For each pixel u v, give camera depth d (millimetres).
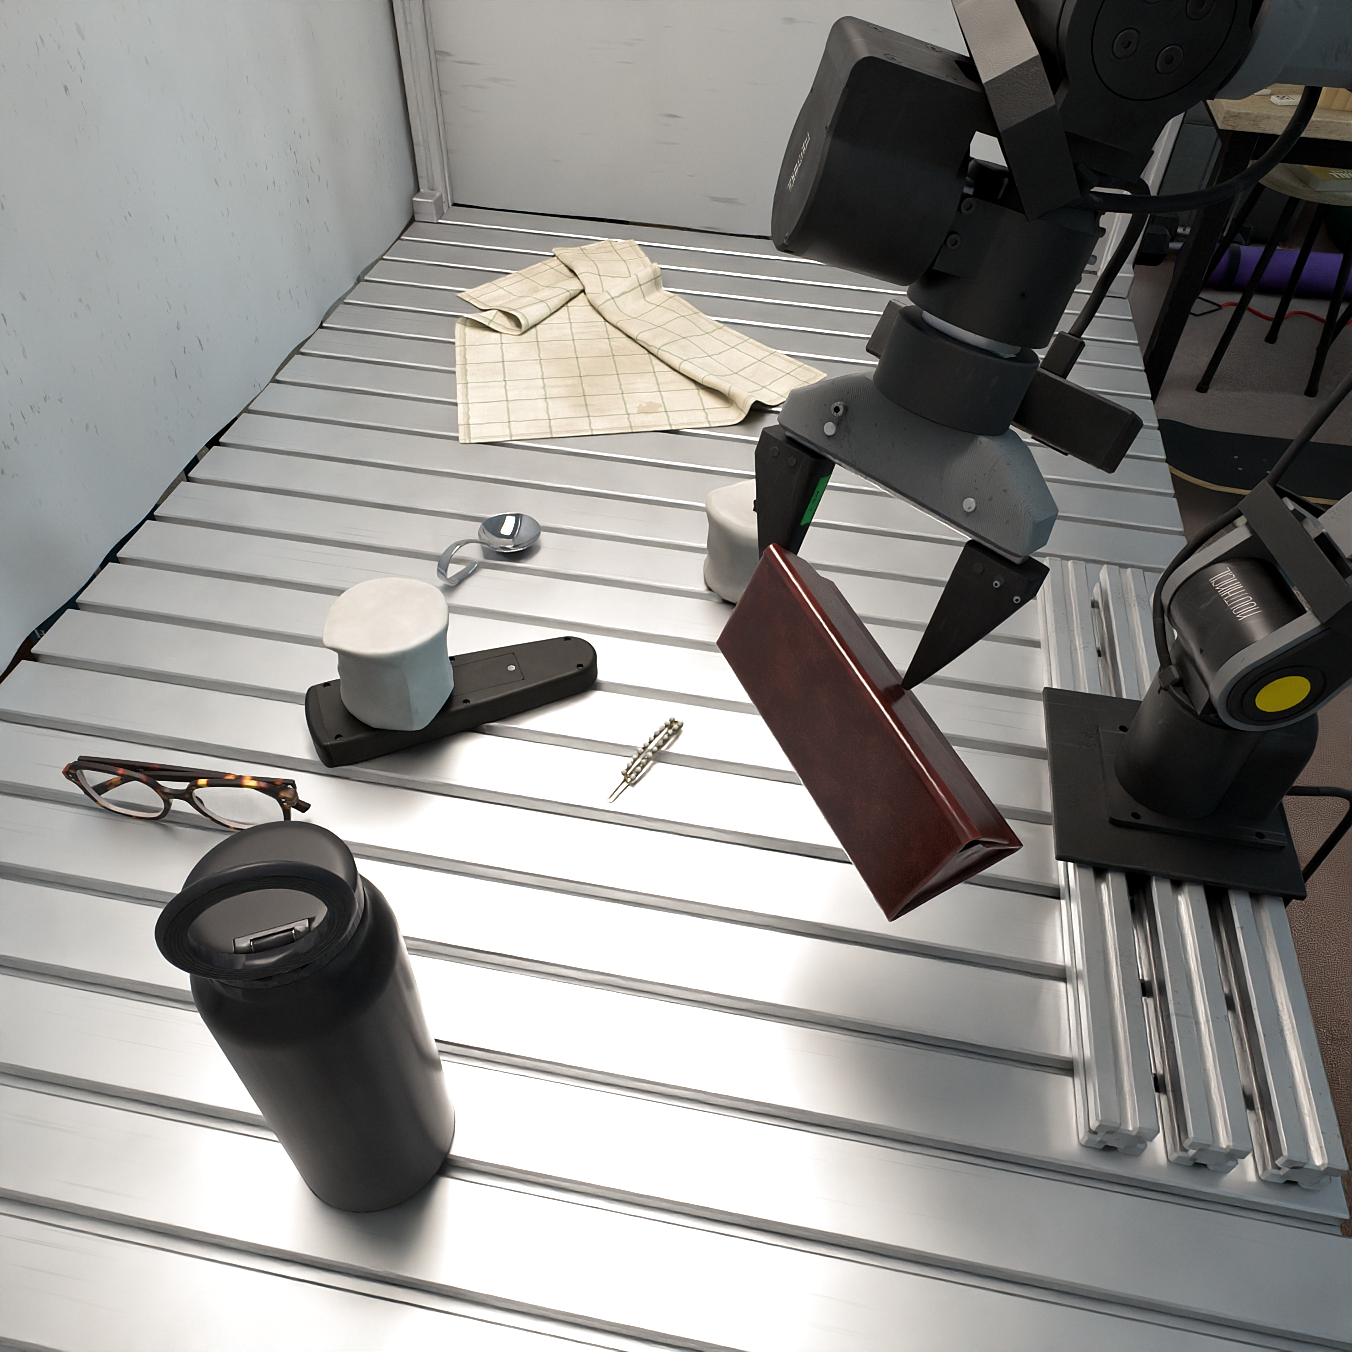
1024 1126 534
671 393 1014
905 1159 520
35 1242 483
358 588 658
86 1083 536
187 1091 533
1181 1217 505
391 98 1186
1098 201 367
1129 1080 522
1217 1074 525
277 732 701
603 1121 529
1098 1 316
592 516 876
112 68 749
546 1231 493
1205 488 2188
